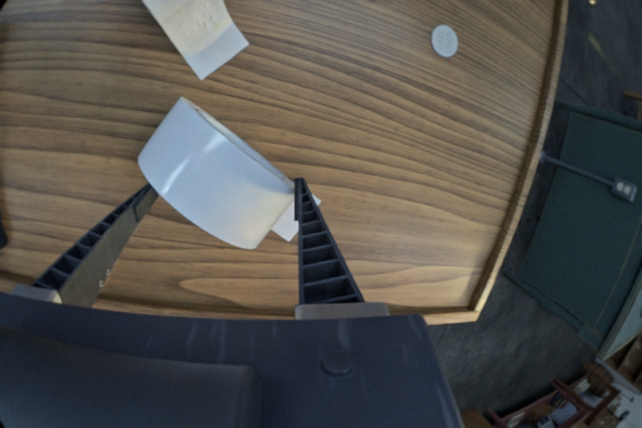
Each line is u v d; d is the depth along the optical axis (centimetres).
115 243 13.6
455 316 38.9
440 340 166.0
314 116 25.8
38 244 20.5
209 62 21.5
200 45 20.7
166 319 6.9
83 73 18.1
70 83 17.9
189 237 25.6
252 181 16.6
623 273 102.5
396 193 30.9
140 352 6.0
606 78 153.3
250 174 16.4
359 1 23.5
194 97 22.1
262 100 24.0
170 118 16.6
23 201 18.9
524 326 200.2
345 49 24.7
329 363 6.1
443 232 34.7
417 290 36.4
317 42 23.7
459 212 34.6
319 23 23.2
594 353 336.2
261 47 22.5
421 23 25.9
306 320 7.3
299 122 25.6
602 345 101.9
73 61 17.4
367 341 6.8
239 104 23.5
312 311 9.1
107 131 20.4
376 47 25.4
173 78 21.0
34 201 19.4
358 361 6.4
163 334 6.5
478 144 32.5
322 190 28.3
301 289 10.4
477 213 35.7
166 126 16.5
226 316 27.8
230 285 28.3
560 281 132.2
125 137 21.1
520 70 31.4
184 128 15.8
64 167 19.8
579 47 135.5
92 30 17.1
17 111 16.5
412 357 6.4
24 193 18.8
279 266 29.3
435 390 5.7
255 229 18.4
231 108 23.4
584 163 126.1
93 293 11.3
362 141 28.0
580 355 301.8
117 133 20.8
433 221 33.7
